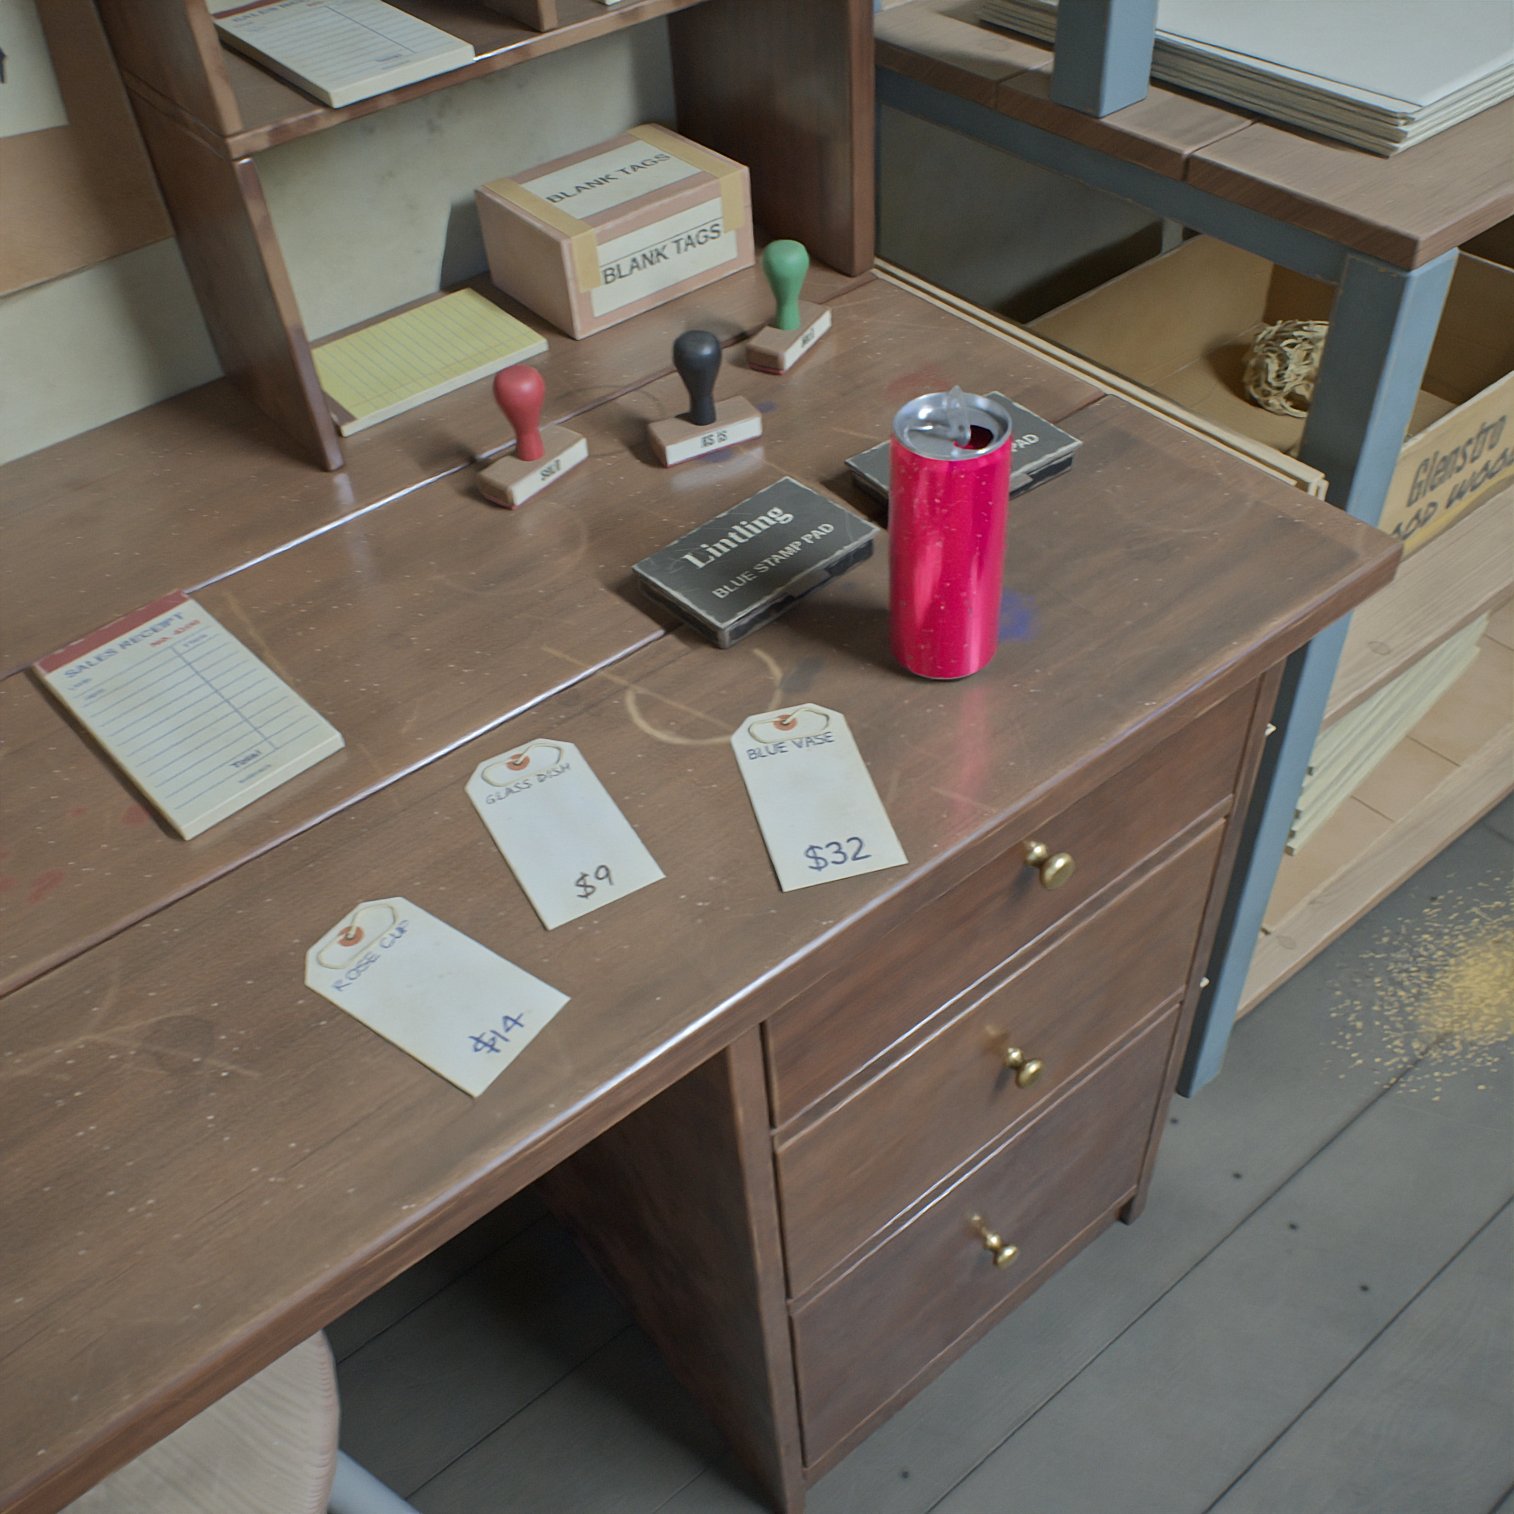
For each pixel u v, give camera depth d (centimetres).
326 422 86.2
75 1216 54.4
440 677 74.6
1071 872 77.8
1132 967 96.8
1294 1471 115.9
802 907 62.5
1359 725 138.6
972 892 76.2
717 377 93.3
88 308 90.3
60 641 78.6
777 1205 83.1
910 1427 120.2
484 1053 58.1
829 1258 91.0
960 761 67.9
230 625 78.7
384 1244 53.1
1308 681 102.6
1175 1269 128.1
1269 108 91.2
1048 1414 120.2
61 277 88.4
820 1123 79.8
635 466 86.8
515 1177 56.0
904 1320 106.3
